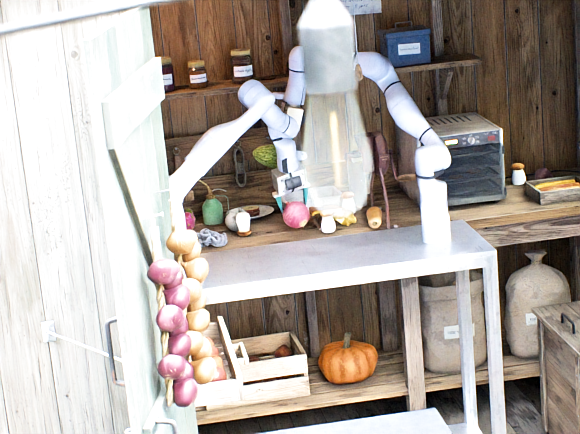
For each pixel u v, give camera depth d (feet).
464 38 18.388
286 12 17.751
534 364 17.902
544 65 18.640
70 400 11.970
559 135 18.914
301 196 18.239
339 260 15.259
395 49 17.550
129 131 9.870
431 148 15.324
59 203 11.535
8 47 11.164
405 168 17.950
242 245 16.661
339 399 17.374
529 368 17.787
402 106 15.640
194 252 11.037
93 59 9.225
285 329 19.020
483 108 18.662
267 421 18.782
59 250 11.633
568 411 16.399
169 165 17.968
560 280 17.884
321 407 19.077
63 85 11.303
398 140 18.161
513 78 18.621
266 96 14.923
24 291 11.679
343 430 16.259
